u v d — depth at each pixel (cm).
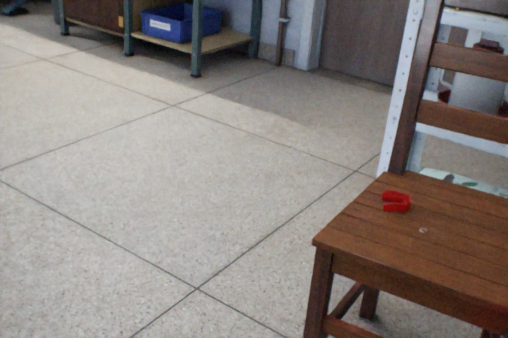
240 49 382.1
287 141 263.5
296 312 162.2
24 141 243.8
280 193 220.9
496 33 150.9
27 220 192.3
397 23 327.8
